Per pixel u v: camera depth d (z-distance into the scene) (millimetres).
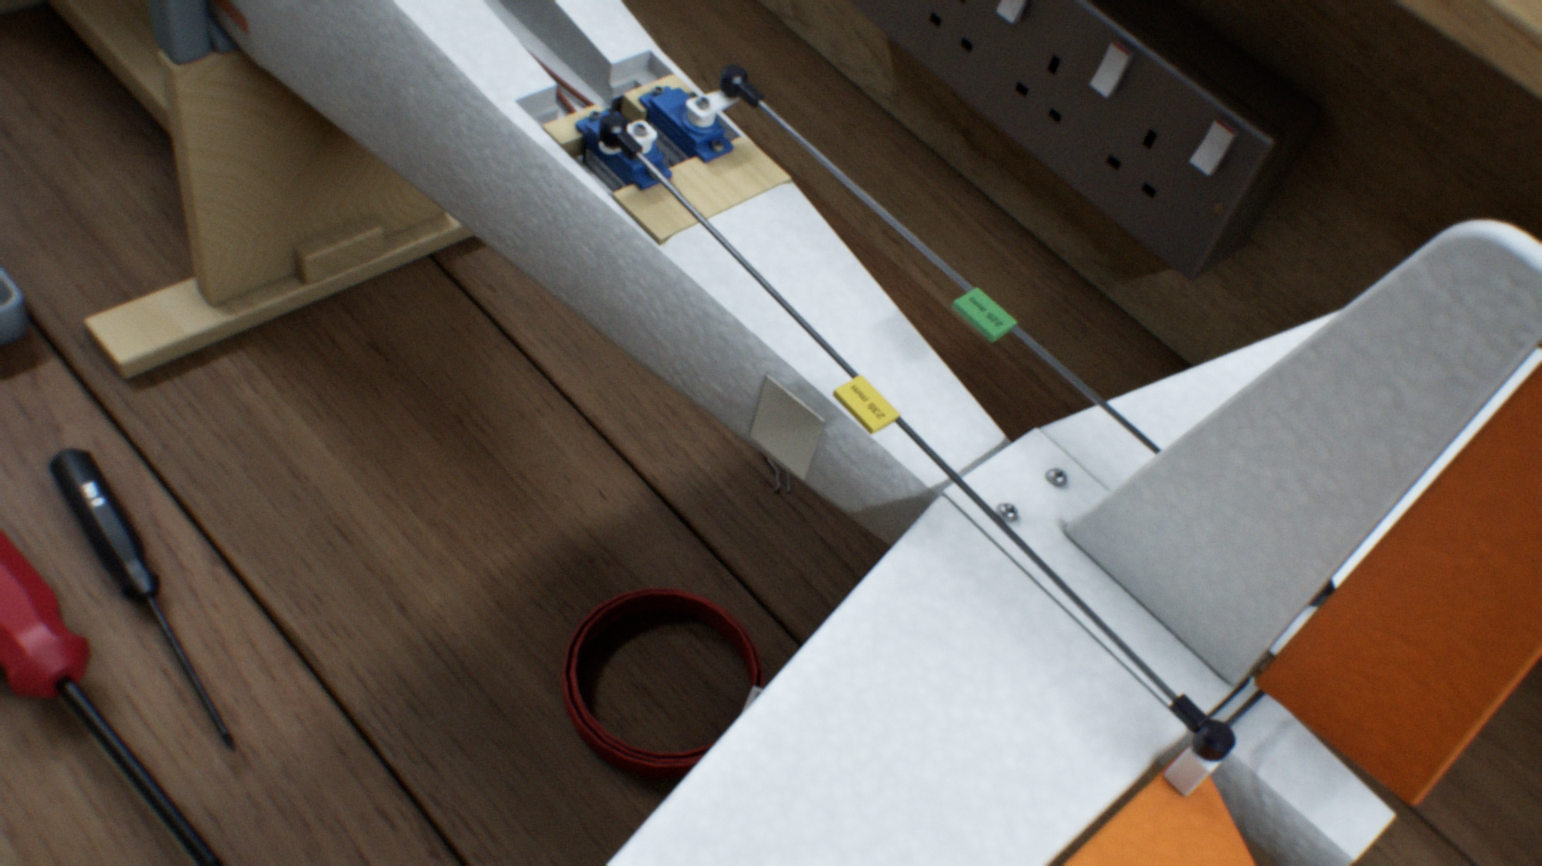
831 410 416
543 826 553
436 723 569
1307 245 697
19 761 531
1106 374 764
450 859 539
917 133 851
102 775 533
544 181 453
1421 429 302
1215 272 741
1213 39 676
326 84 518
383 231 698
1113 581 389
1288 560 342
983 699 358
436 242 715
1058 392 749
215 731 551
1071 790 348
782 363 421
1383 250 670
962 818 337
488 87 457
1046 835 339
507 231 483
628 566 631
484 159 471
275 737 554
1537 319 274
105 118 731
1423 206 647
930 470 408
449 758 562
